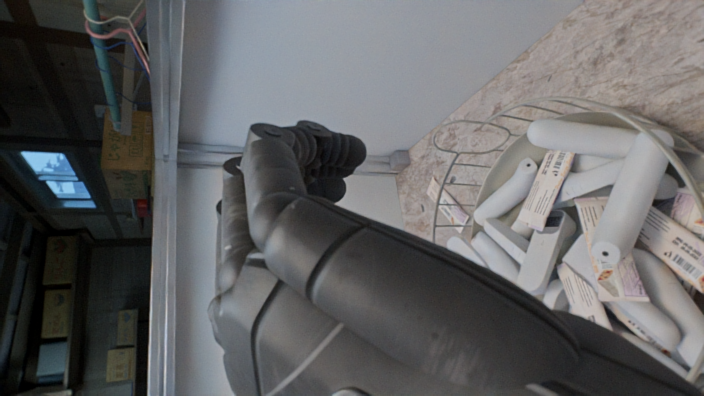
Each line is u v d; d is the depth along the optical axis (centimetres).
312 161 11.4
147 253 429.2
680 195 44.2
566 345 5.7
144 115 161.5
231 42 57.0
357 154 11.7
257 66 62.6
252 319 7.3
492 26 60.7
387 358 6.3
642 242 45.8
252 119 77.3
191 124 76.2
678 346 39.3
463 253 68.0
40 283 392.4
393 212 101.9
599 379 5.5
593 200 50.4
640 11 51.1
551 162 53.8
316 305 6.9
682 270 41.6
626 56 52.6
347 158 11.7
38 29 140.2
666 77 48.3
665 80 48.4
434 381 6.0
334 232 6.7
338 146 11.4
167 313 70.8
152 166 154.4
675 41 47.5
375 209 100.1
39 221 342.4
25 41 144.9
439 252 6.5
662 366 5.8
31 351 365.8
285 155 9.1
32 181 267.5
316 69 65.2
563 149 50.2
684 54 46.6
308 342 6.8
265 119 77.9
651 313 39.6
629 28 52.3
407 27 58.6
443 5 55.4
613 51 54.1
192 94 67.3
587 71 57.5
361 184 101.0
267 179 8.0
